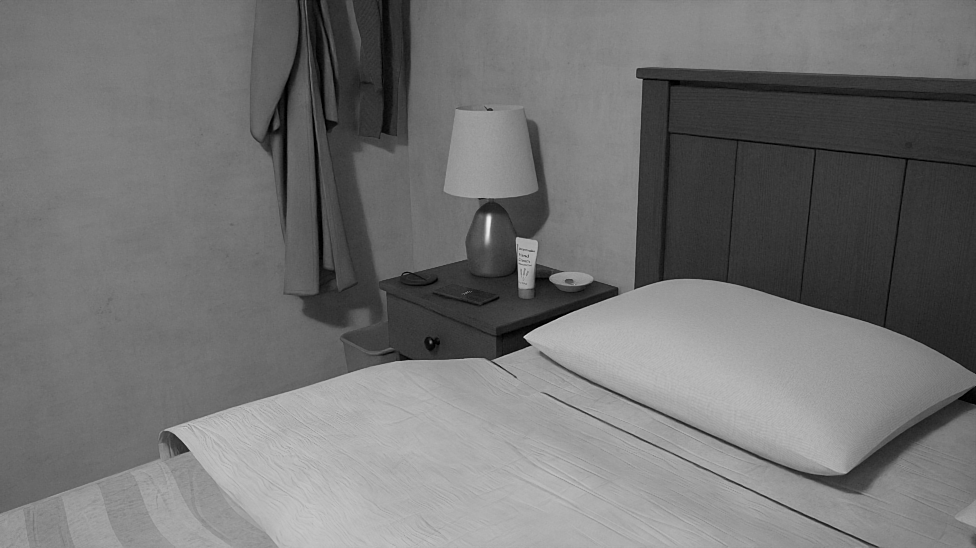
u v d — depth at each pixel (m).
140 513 1.026
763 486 1.103
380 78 2.287
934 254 1.368
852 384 1.140
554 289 1.964
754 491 1.089
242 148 2.203
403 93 2.503
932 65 1.356
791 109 1.501
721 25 1.640
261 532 0.988
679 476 1.122
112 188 2.005
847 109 1.422
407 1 2.408
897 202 1.397
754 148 1.584
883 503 1.059
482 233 2.034
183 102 2.073
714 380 1.185
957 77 1.331
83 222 1.977
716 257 1.704
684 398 1.214
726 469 1.147
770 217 1.589
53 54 1.856
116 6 1.921
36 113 1.860
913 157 1.354
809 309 1.355
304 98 2.126
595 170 1.980
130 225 2.052
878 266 1.445
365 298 2.577
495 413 1.207
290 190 2.190
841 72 1.475
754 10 1.579
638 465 1.142
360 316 2.579
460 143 1.954
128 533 0.988
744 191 1.621
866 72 1.441
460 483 1.023
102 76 1.934
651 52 1.783
